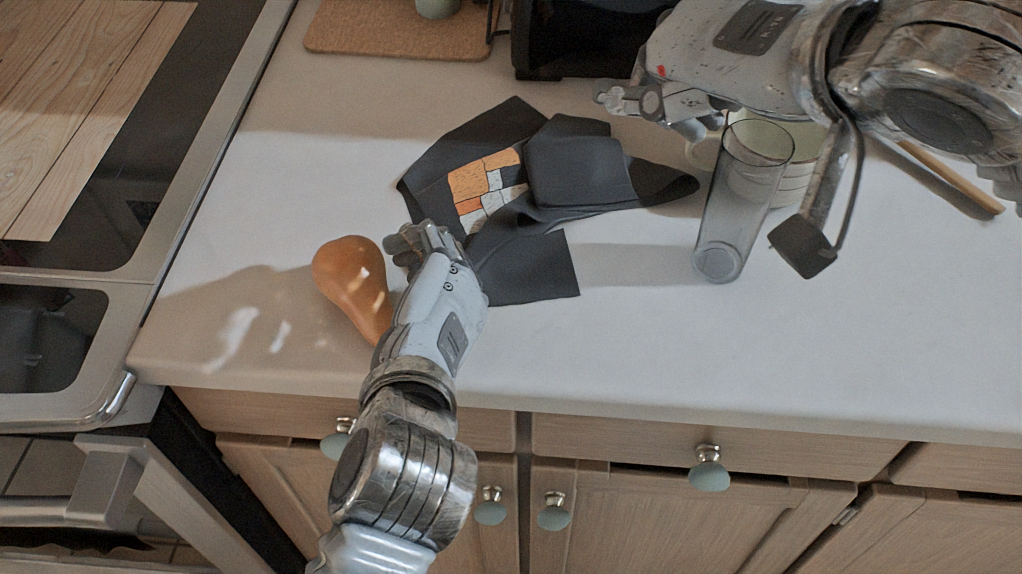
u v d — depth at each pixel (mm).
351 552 384
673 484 813
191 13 978
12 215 756
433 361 485
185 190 778
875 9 315
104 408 639
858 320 675
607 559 1073
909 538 896
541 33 837
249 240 748
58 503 722
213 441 875
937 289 695
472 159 813
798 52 335
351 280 646
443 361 509
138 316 683
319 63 928
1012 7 244
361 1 999
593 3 802
